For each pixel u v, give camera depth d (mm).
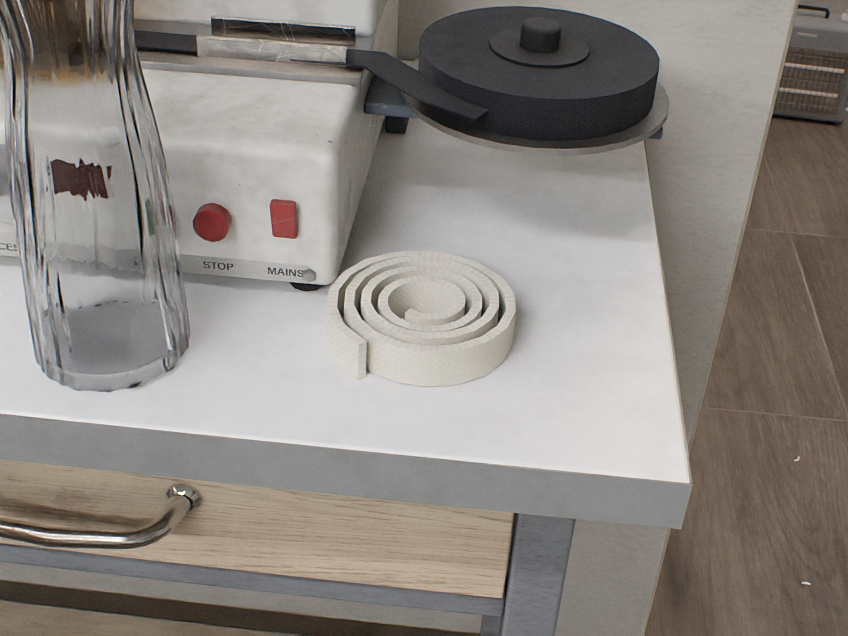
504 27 697
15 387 567
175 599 1377
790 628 1614
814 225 2567
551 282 670
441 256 644
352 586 678
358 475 552
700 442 1936
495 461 541
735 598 1655
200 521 651
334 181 599
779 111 3007
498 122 628
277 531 650
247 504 640
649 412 576
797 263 2428
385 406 570
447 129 636
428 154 795
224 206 611
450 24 697
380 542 647
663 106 674
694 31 905
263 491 632
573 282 671
